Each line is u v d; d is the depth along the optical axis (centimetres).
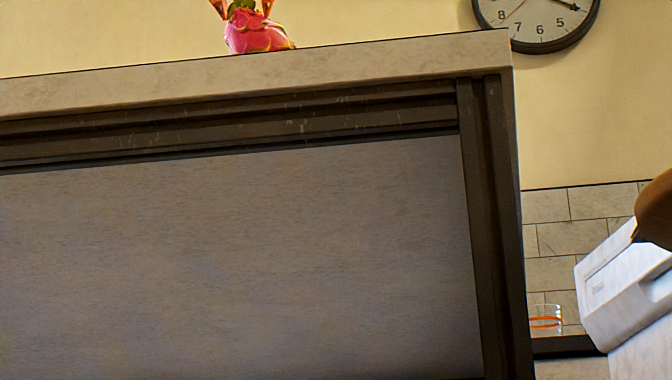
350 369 232.6
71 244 172.1
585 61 384.5
